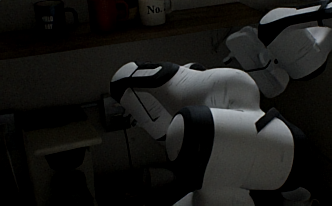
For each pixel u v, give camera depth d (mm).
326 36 1361
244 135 810
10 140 1825
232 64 2043
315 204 1822
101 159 2004
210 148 792
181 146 800
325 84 1651
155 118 1190
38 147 1562
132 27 1735
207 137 792
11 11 1745
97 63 1883
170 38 1935
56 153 1578
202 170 803
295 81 1807
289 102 1865
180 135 804
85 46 1622
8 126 1807
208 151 792
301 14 1266
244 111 872
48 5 1689
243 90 892
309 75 1350
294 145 841
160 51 1939
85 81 1890
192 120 800
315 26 1256
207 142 791
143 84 1080
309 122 1769
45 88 1856
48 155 1595
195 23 1737
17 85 1824
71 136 1614
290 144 839
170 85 1019
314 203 1826
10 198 1945
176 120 826
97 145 1981
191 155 793
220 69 925
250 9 1857
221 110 837
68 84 1876
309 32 1353
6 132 1770
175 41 1944
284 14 1312
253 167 816
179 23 1747
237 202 838
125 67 1201
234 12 1833
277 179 838
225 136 801
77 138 1600
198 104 920
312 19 1244
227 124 811
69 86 1879
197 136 791
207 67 2015
